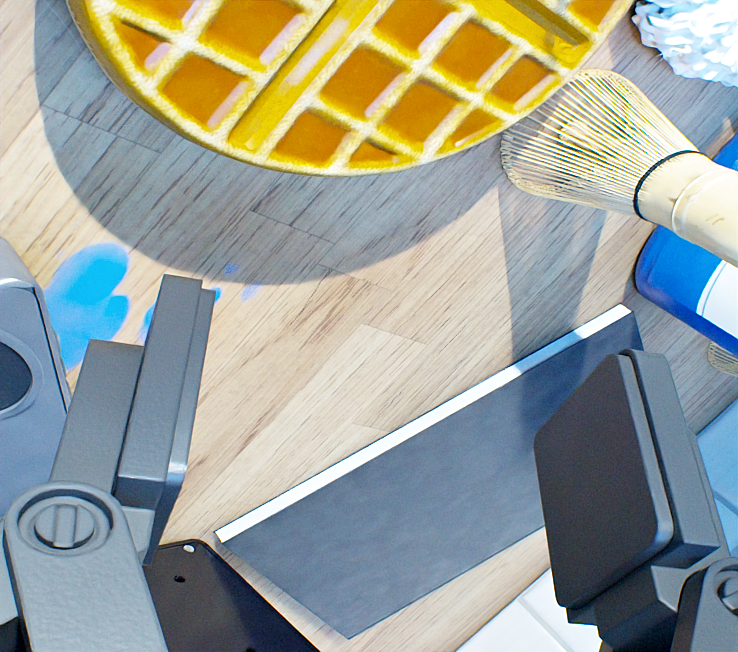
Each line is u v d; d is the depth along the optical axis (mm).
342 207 370
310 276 387
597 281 475
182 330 127
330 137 300
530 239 432
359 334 422
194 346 127
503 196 406
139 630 99
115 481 113
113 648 97
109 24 243
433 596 621
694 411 614
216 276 365
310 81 283
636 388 143
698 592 122
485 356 474
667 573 128
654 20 354
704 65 372
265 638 420
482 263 428
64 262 330
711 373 590
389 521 516
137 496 113
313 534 492
